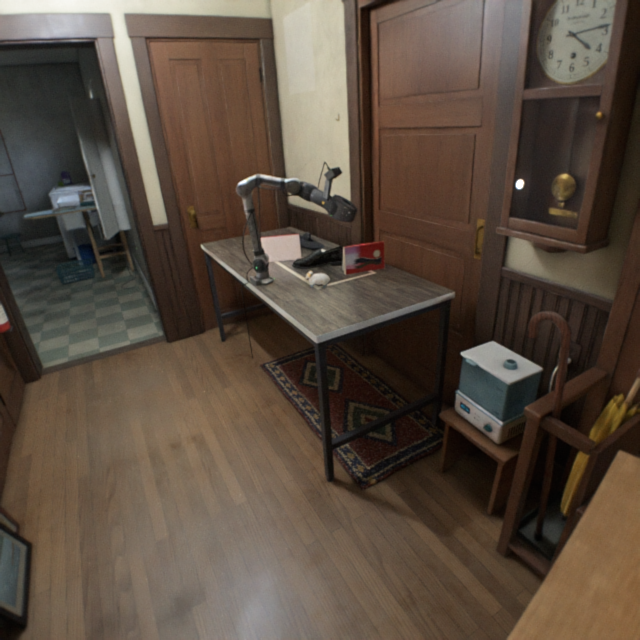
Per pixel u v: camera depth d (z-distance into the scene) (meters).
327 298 1.775
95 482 1.877
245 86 2.757
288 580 1.418
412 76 1.824
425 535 1.548
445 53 1.632
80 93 6.075
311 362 2.745
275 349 2.942
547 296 1.462
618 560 0.451
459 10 1.514
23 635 1.258
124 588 1.409
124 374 2.746
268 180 1.783
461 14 1.512
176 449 2.060
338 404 2.318
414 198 2.044
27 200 6.228
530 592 1.318
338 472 1.867
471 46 1.518
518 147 1.279
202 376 2.672
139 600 1.369
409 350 2.439
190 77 2.564
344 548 1.521
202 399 2.441
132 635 1.263
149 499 1.776
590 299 1.316
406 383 2.470
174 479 1.877
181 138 2.670
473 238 1.781
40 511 1.729
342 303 1.716
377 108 2.090
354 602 1.336
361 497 1.732
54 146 6.156
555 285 1.415
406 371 2.521
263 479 1.854
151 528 1.639
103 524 1.662
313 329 1.515
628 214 1.159
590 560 0.455
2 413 2.136
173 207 2.787
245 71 2.720
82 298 4.139
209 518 1.674
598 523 0.498
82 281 4.651
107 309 3.823
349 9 1.942
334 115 2.343
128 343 3.160
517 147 1.277
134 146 2.530
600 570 0.443
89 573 1.463
